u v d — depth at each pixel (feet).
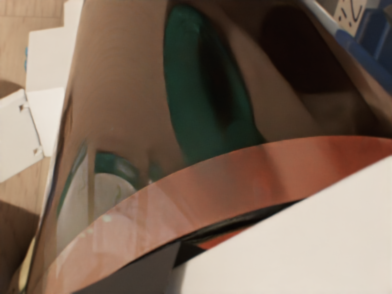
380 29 1.140
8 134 1.036
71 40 1.103
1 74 1.228
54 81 1.034
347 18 1.248
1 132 1.026
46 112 1.048
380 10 1.121
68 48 1.089
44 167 1.378
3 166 1.058
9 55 1.211
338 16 1.271
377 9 1.122
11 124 1.030
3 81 1.237
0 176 1.063
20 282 1.211
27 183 1.388
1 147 1.039
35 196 1.414
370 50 1.160
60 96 1.033
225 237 0.358
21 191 1.395
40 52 1.089
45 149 1.092
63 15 1.200
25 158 1.076
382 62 1.176
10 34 1.189
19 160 1.071
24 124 1.045
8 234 1.450
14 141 1.048
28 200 1.414
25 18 1.180
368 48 1.156
